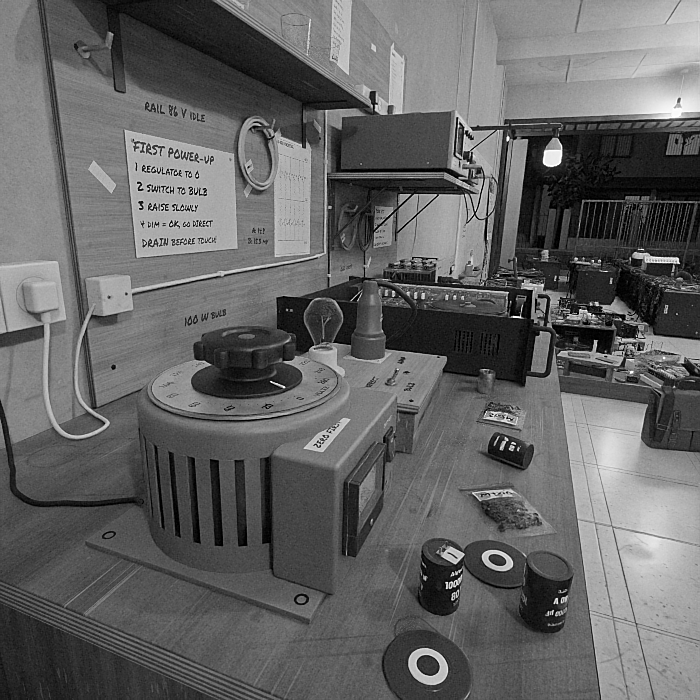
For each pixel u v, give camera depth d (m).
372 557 0.475
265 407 0.431
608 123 8.682
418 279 2.009
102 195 0.766
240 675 0.350
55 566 0.451
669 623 1.441
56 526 0.508
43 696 0.598
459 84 3.588
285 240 1.343
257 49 0.910
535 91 7.145
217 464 0.422
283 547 0.422
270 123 1.199
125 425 0.749
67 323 0.756
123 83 0.772
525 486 0.609
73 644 0.543
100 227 0.769
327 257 1.634
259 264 1.232
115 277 0.771
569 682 0.351
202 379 0.483
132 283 0.846
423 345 1.046
